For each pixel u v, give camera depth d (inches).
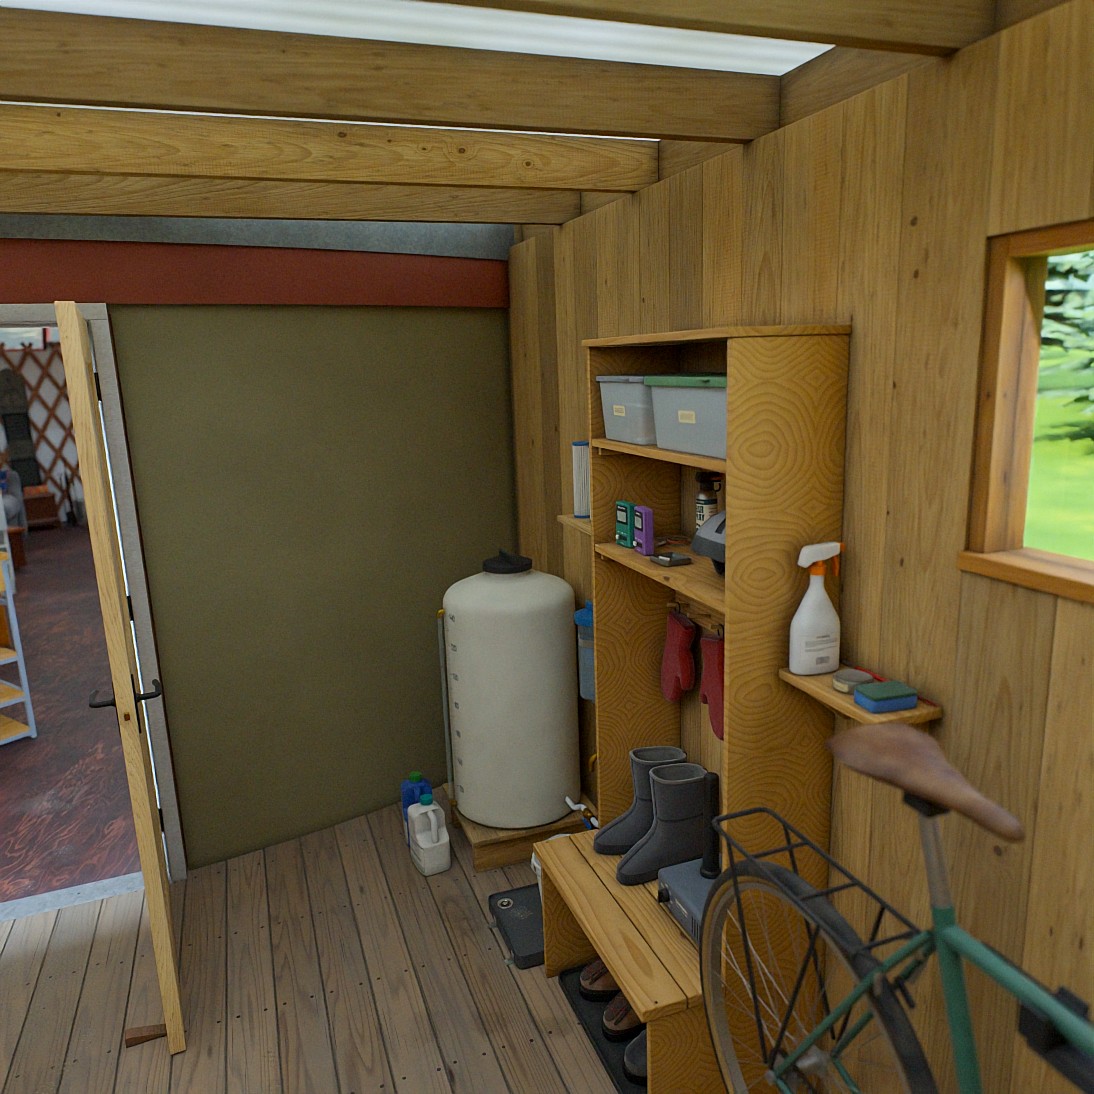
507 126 69.79
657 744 102.08
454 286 137.53
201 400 117.88
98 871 128.83
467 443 144.83
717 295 85.17
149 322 113.01
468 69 67.50
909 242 61.01
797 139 71.23
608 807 101.41
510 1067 90.36
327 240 122.55
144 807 87.28
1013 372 56.10
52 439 438.28
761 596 69.60
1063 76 48.89
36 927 116.18
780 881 57.90
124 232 108.71
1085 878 53.15
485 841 122.02
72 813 146.24
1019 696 56.32
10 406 422.91
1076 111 48.39
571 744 126.32
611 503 93.91
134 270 110.24
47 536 403.42
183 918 117.39
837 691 66.33
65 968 107.92
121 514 113.70
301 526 128.34
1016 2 54.20
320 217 109.38
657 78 72.84
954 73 55.86
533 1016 97.39
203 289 114.78
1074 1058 37.77
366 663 138.28
